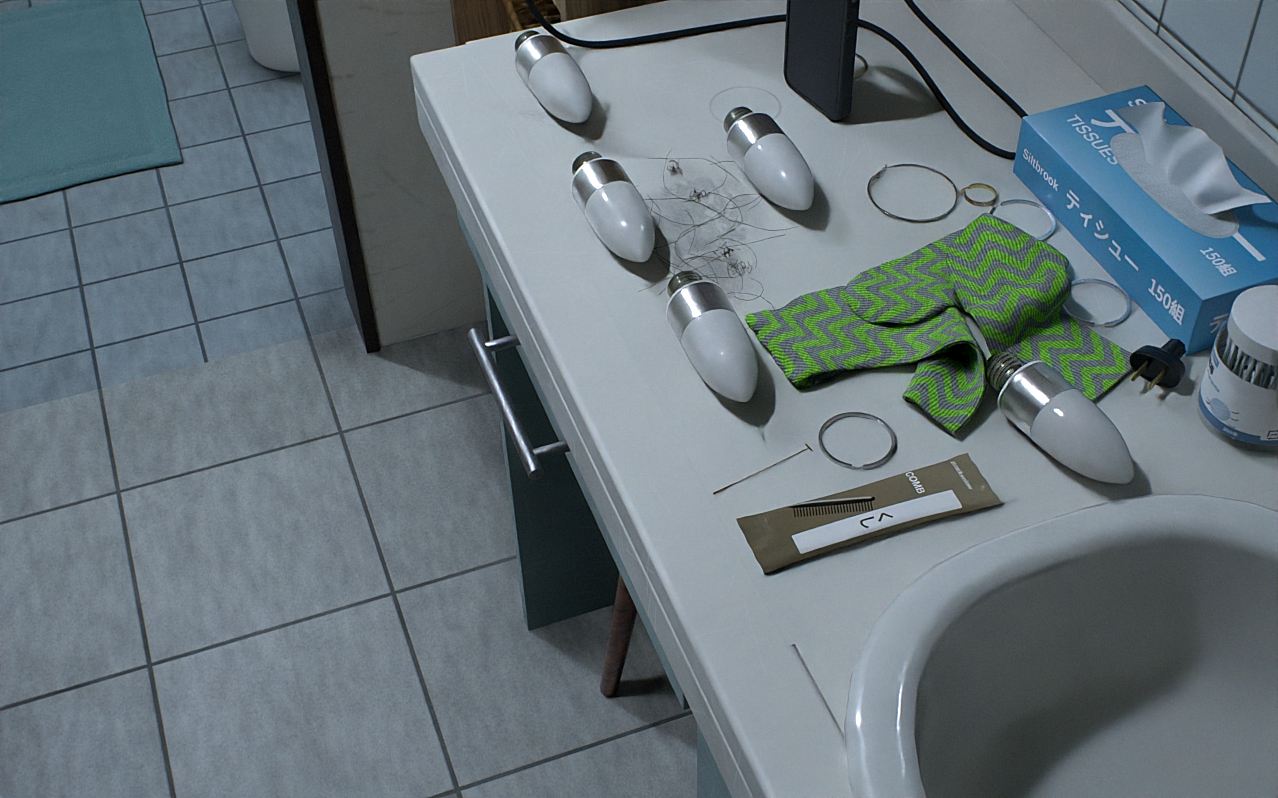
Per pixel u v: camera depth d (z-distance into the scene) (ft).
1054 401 3.254
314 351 7.507
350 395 7.294
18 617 6.397
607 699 6.101
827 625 3.022
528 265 3.784
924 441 3.365
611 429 3.395
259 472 6.955
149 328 7.629
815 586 3.089
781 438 3.373
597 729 6.005
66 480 6.928
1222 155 3.568
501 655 6.251
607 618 6.377
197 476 6.940
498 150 4.114
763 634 3.007
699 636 3.005
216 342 7.555
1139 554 3.142
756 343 3.585
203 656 6.255
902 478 3.256
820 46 4.096
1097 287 3.716
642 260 3.690
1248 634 3.221
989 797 3.162
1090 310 3.659
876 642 2.932
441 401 7.263
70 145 8.643
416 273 7.309
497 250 3.897
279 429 7.142
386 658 6.244
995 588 3.032
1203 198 3.614
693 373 3.517
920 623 2.959
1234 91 3.836
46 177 8.459
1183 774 3.218
